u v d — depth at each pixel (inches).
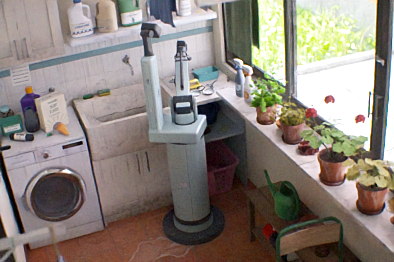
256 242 156.31
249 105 148.62
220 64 179.57
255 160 171.15
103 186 162.45
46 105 151.28
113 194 165.25
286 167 150.87
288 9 132.11
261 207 143.19
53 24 146.22
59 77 165.41
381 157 110.07
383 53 100.60
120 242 161.33
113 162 160.37
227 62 176.56
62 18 158.40
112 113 171.31
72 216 160.21
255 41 91.32
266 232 148.02
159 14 117.68
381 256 114.37
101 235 164.95
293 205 135.09
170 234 159.96
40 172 149.75
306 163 120.44
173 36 173.72
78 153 152.53
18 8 140.70
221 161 197.59
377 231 97.43
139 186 167.08
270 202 145.09
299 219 137.15
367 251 119.62
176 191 155.55
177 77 152.01
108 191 164.17
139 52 171.78
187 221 158.78
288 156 124.17
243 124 171.22
